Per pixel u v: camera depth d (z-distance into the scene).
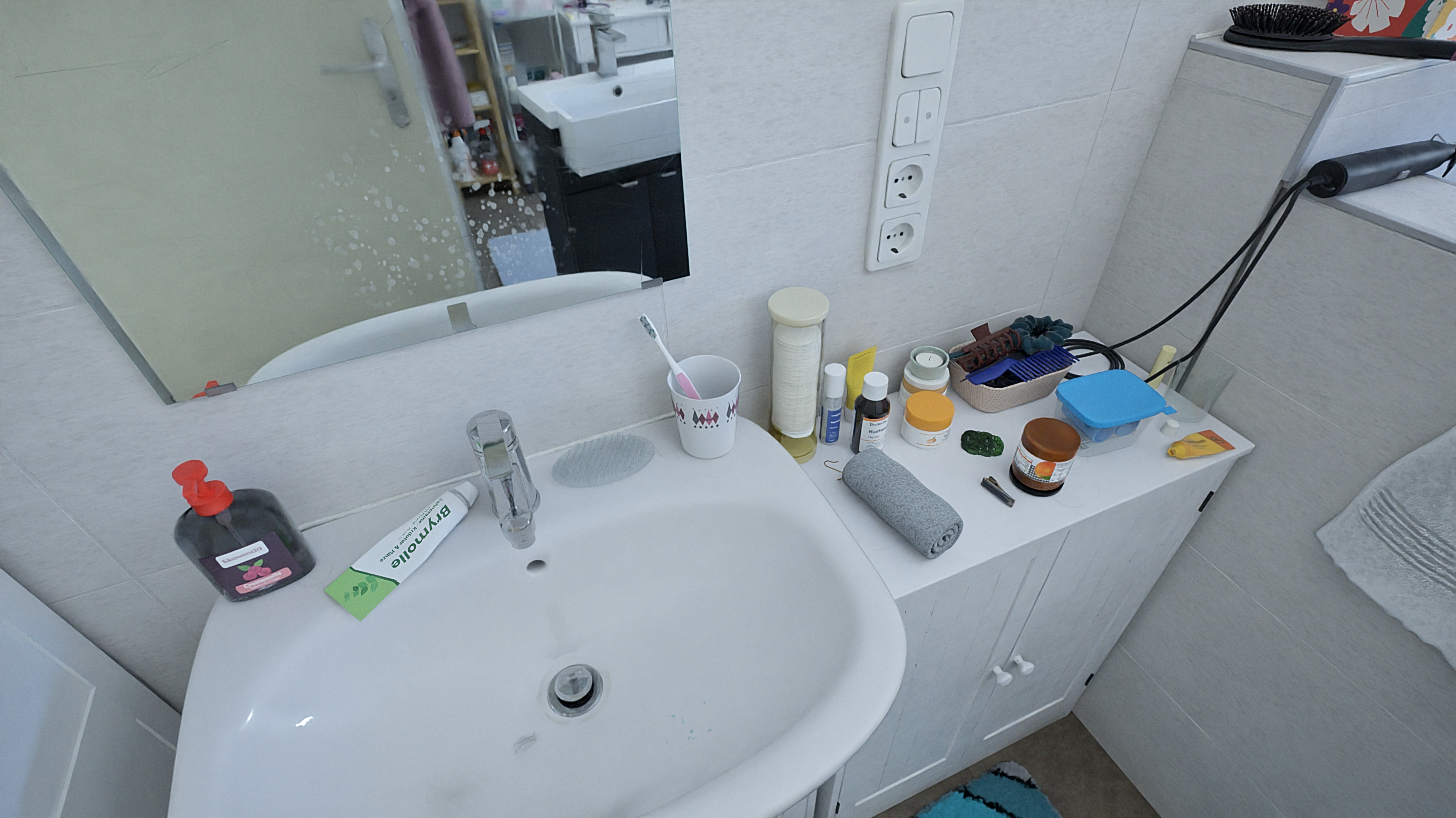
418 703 0.717
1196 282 0.927
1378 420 0.782
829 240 0.809
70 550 0.667
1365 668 0.875
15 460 0.598
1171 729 1.209
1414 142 0.782
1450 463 0.722
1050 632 1.081
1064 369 0.954
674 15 0.593
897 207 0.808
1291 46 0.786
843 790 1.133
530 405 0.781
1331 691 0.924
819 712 0.600
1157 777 1.276
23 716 0.620
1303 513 0.890
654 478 0.792
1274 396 0.881
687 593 0.804
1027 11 0.730
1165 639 1.163
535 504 0.760
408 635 0.717
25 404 0.574
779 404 0.861
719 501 0.776
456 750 0.694
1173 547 1.058
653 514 0.772
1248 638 1.017
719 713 0.693
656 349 0.805
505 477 0.679
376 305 0.632
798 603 0.737
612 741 0.698
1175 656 1.154
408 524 0.727
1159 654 1.185
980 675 1.071
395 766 0.666
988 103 0.782
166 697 0.827
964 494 0.863
